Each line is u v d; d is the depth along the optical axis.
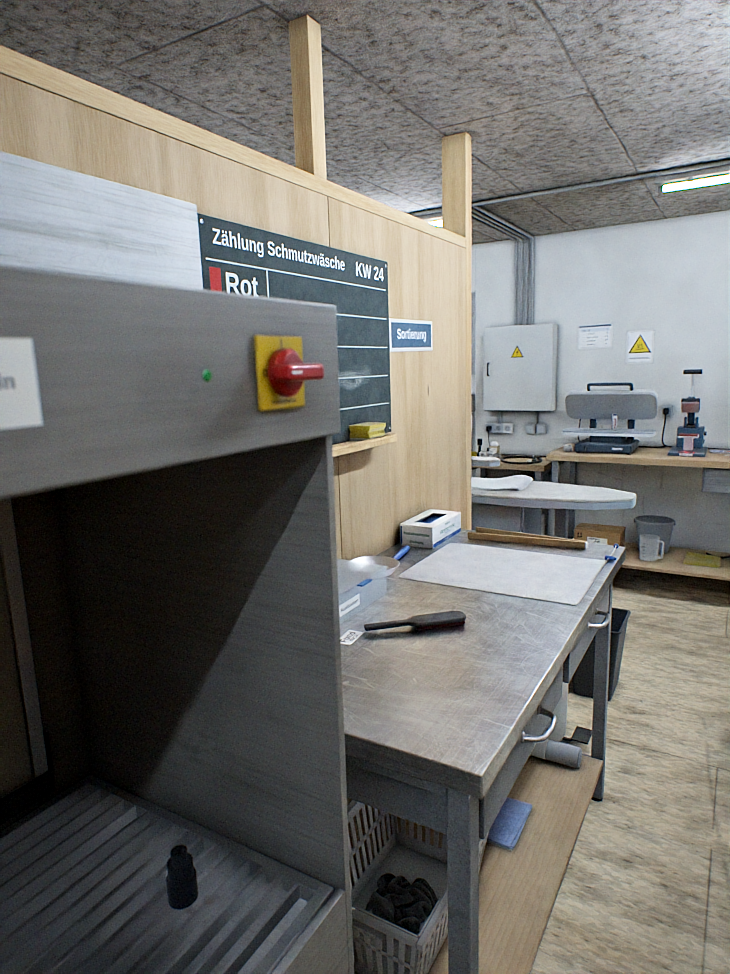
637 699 2.772
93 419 0.408
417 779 1.016
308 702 0.739
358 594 1.532
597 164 2.858
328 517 0.677
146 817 0.909
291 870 0.795
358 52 1.769
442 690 1.163
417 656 1.301
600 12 1.605
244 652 0.779
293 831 0.790
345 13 1.572
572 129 2.414
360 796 1.148
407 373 2.122
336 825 0.751
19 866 0.832
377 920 1.278
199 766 0.863
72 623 0.957
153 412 0.449
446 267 2.333
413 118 2.256
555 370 4.506
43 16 1.542
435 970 1.393
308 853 0.784
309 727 0.745
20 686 0.871
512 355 4.549
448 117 2.257
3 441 0.359
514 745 1.164
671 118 2.336
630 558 4.082
